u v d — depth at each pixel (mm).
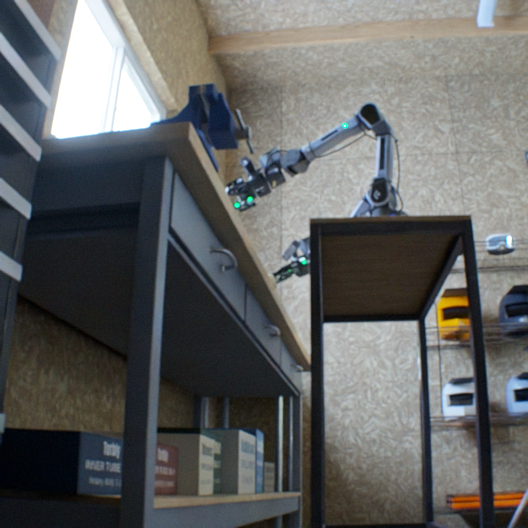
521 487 3396
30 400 1721
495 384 3626
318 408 1443
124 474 975
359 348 3847
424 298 2205
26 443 1052
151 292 1074
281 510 2401
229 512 1547
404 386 3721
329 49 4182
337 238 1695
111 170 1185
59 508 982
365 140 4324
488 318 3768
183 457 1594
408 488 3513
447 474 3501
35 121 947
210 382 2754
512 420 3521
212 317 1724
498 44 4030
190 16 3627
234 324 1792
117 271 1375
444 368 3715
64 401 1928
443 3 3692
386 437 3637
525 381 3304
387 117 4358
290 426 3669
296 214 4221
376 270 1932
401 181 4174
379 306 2302
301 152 1947
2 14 842
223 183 4355
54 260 1312
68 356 1979
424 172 4168
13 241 877
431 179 4143
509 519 3347
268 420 3792
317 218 1604
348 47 4155
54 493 1027
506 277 3833
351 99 4456
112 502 1006
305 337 3929
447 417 3173
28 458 1042
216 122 1222
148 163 1164
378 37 3842
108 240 1204
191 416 3317
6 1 843
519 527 3201
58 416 1879
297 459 3017
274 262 4132
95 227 1205
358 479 3581
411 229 1571
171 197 1193
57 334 1915
